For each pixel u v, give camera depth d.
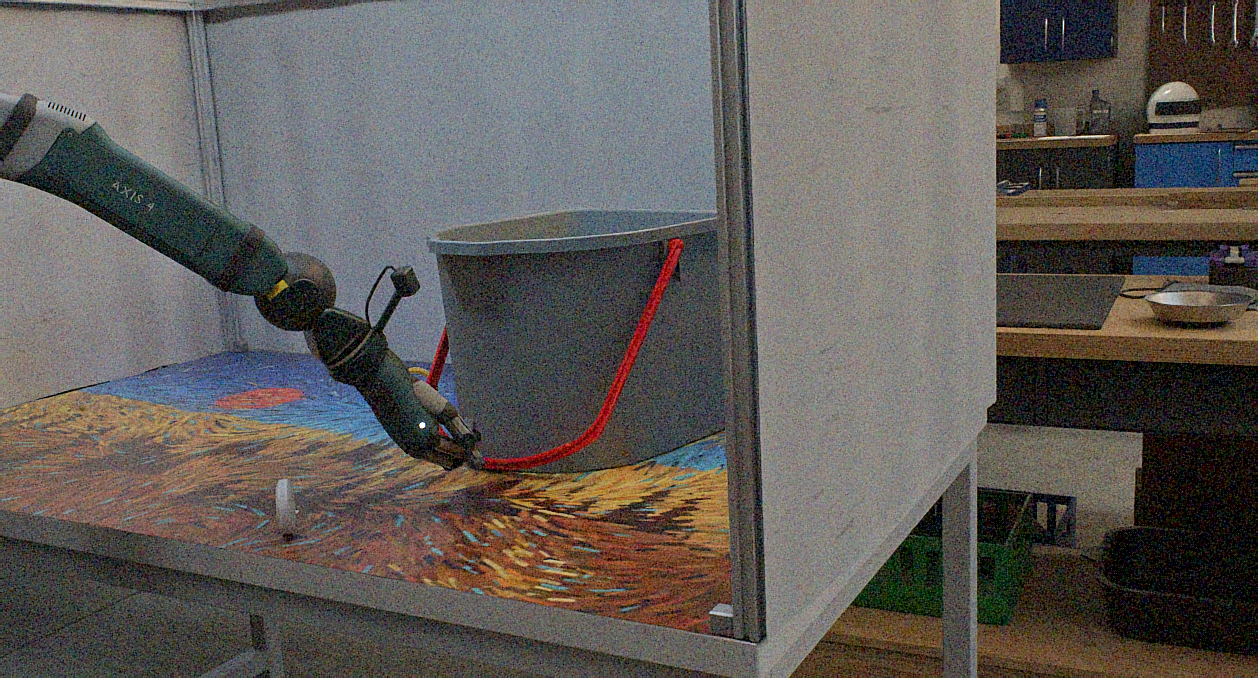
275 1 1.970
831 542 0.979
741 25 0.813
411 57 1.880
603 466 1.326
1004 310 1.972
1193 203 2.506
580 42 1.732
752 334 0.852
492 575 1.040
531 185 1.818
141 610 2.994
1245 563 2.189
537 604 0.976
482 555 1.089
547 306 1.277
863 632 2.116
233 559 1.141
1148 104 6.127
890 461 1.138
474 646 1.029
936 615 2.159
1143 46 6.312
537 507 1.214
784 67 0.856
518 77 1.792
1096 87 6.449
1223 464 2.598
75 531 1.250
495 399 1.325
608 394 1.276
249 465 1.421
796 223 0.887
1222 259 2.092
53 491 1.359
